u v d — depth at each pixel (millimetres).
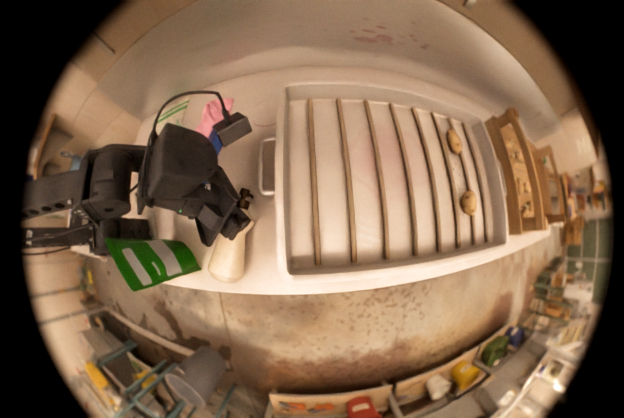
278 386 1151
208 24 139
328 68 359
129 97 210
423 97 296
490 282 1208
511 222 291
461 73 263
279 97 289
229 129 162
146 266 185
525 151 192
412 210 322
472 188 339
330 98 343
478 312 1189
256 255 331
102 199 67
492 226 331
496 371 559
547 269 1169
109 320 1125
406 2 102
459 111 304
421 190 337
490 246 288
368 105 334
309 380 1159
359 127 344
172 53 170
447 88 358
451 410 477
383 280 329
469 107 360
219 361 1082
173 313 1183
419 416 591
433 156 342
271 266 330
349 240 330
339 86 300
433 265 271
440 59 247
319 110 346
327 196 335
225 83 357
